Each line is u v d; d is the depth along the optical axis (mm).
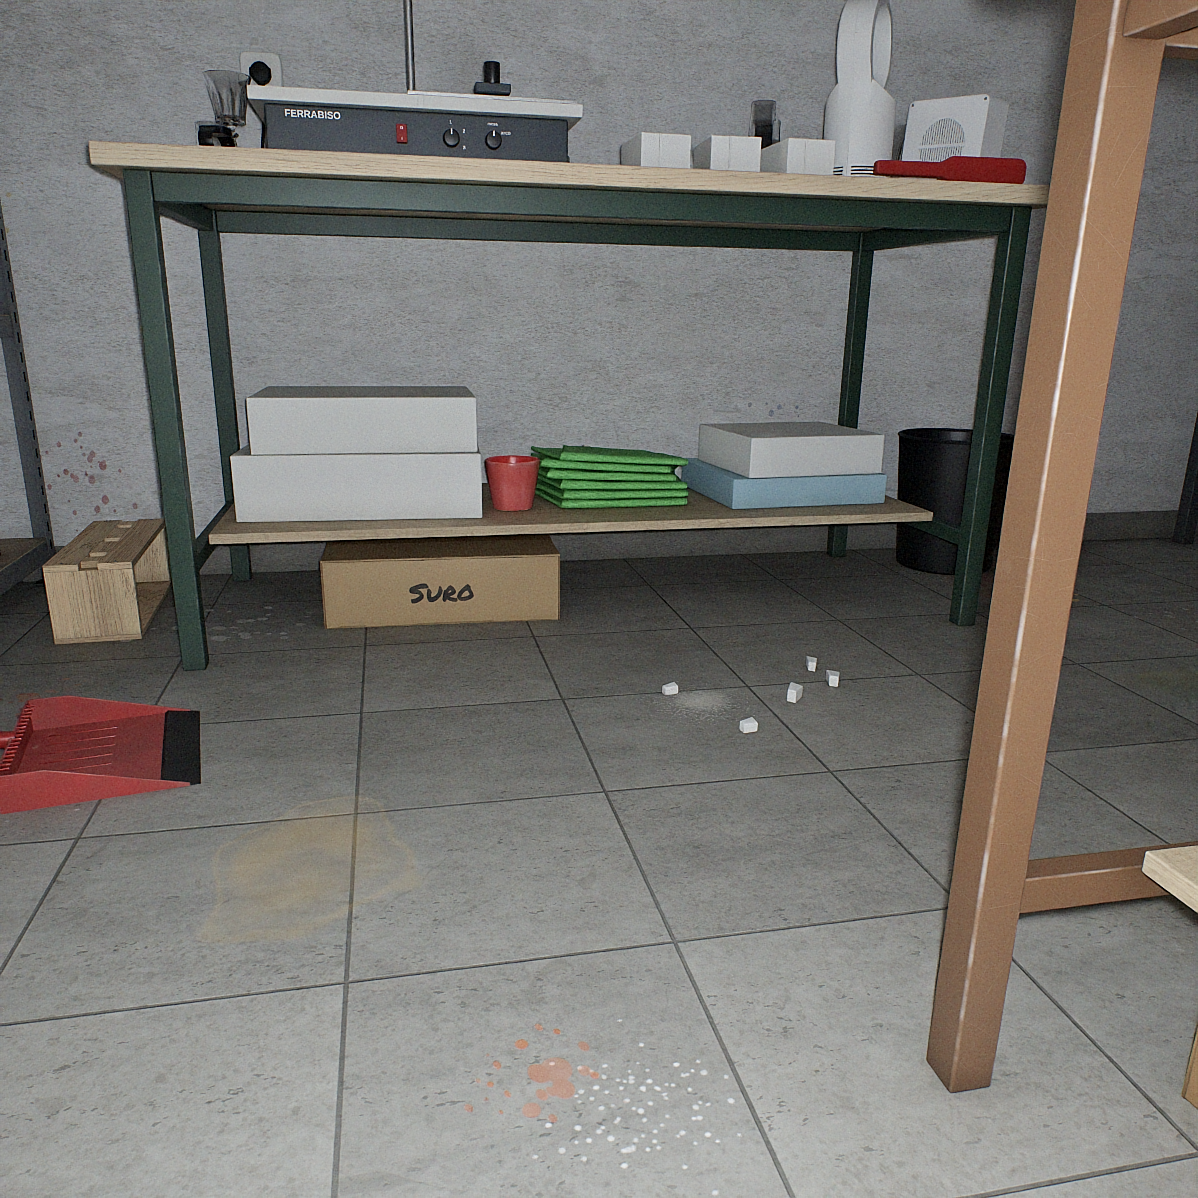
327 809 1122
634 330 2158
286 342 2015
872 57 1590
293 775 1204
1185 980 851
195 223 1692
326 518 1729
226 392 1947
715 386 2235
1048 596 609
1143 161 538
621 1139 678
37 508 1988
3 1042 760
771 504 1903
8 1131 678
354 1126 686
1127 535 2582
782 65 2060
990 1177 652
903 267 2245
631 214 1489
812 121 2106
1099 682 1553
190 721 1351
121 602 1668
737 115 2070
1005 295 1650
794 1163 661
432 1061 746
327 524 1703
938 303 2289
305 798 1147
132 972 842
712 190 1470
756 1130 687
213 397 2016
